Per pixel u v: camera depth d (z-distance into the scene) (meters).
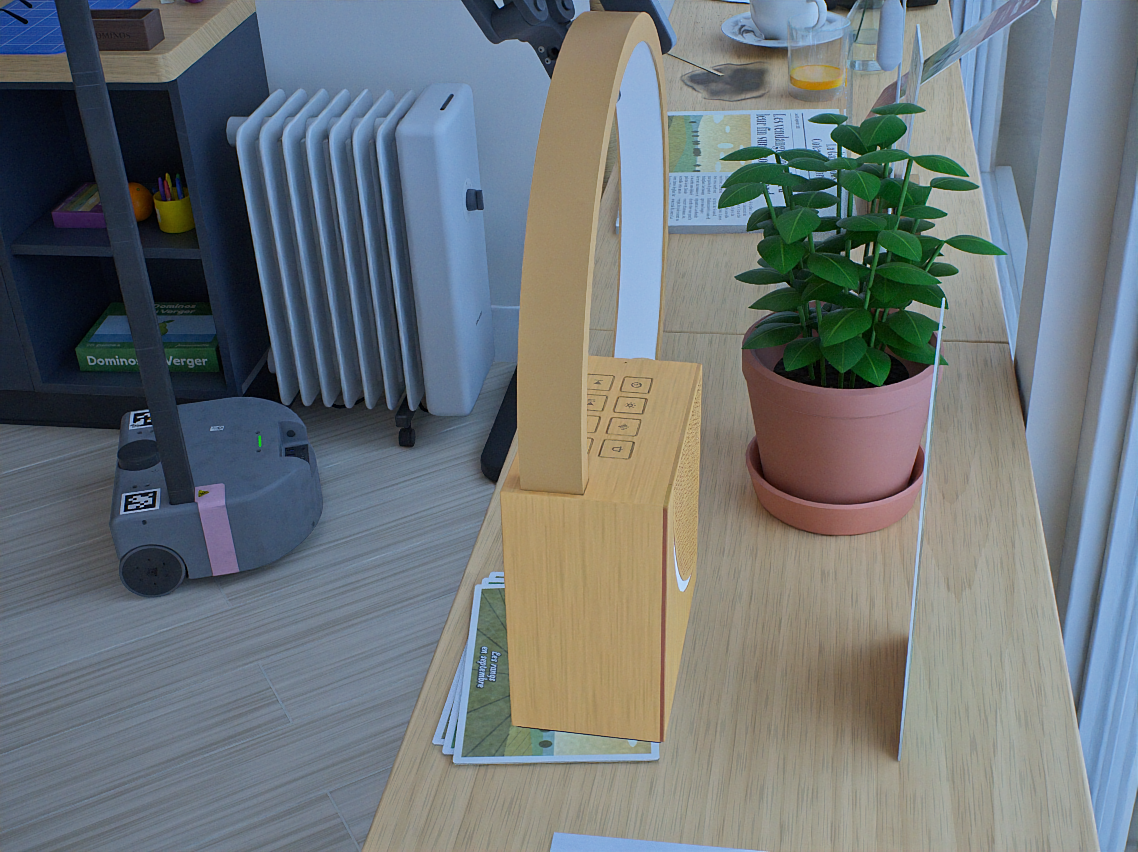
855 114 1.530
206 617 2.328
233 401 2.583
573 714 0.578
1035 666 0.798
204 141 2.497
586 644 0.559
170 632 2.300
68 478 2.697
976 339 1.110
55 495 2.650
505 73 2.682
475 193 2.548
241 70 2.640
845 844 0.699
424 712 0.792
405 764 0.759
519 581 0.550
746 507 0.939
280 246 2.537
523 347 0.508
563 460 0.521
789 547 0.900
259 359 2.784
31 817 1.980
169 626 2.313
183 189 2.642
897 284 0.830
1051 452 1.033
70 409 2.833
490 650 0.828
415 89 2.726
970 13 2.284
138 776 2.035
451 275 2.515
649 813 0.722
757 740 0.761
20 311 2.671
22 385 2.759
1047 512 1.059
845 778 0.735
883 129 0.822
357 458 2.706
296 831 1.934
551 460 0.522
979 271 1.207
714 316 1.163
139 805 1.988
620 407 0.582
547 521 0.534
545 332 0.506
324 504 2.582
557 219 0.505
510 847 0.708
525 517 0.535
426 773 0.753
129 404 2.804
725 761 0.749
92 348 2.752
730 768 0.745
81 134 2.802
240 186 2.658
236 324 2.668
